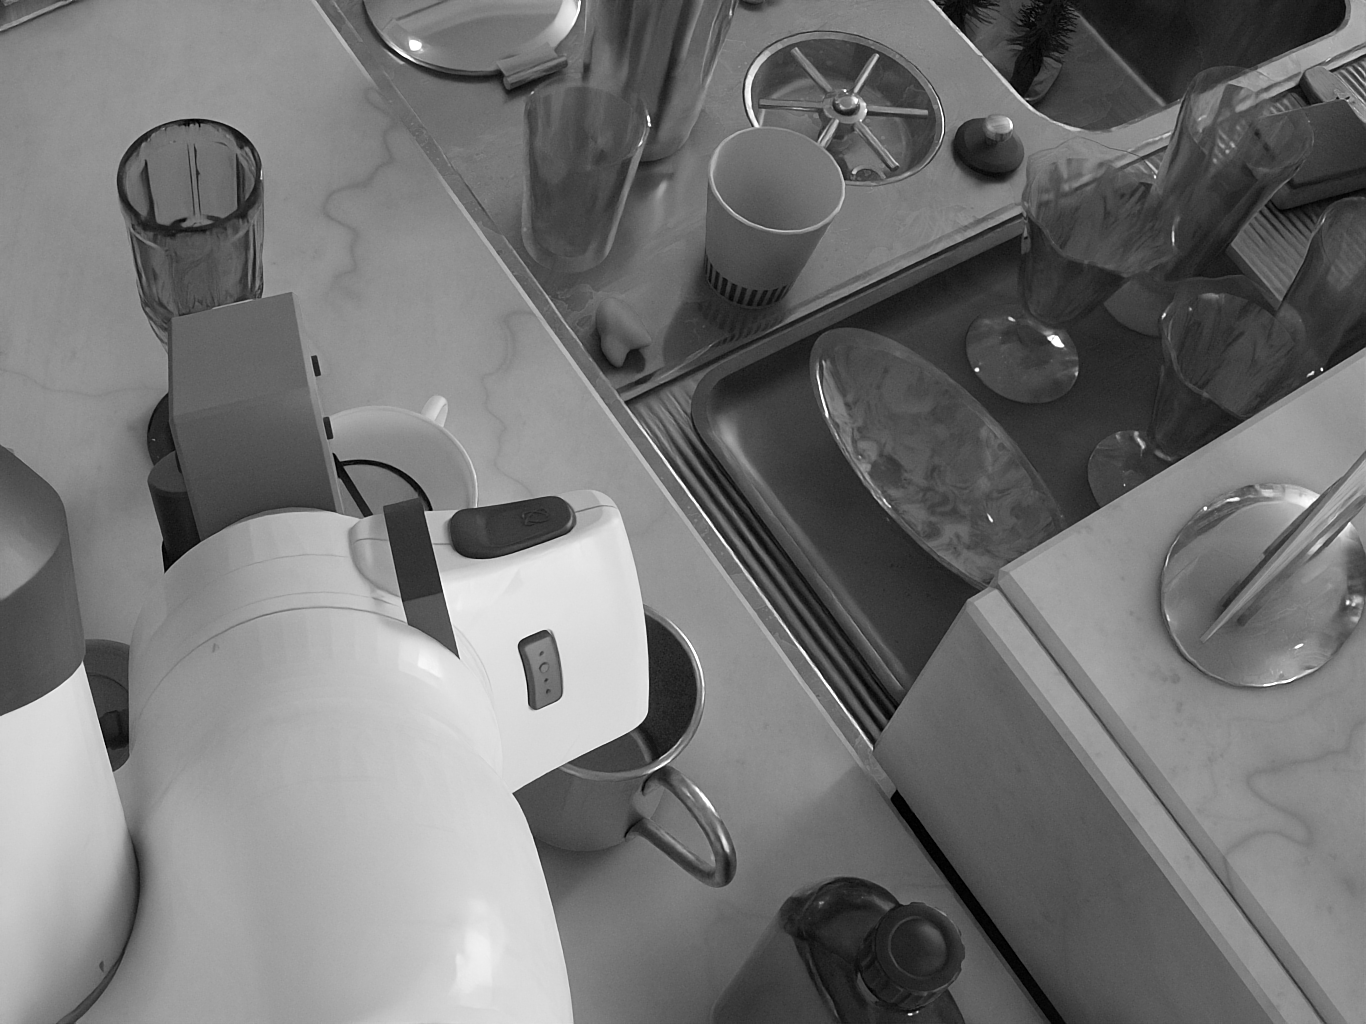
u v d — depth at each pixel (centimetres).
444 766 36.3
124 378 87.7
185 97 96.9
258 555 42.1
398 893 32.4
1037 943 78.1
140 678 41.4
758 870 80.8
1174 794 68.1
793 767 83.5
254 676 38.5
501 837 35.7
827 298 111.9
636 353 107.9
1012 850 76.4
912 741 80.0
